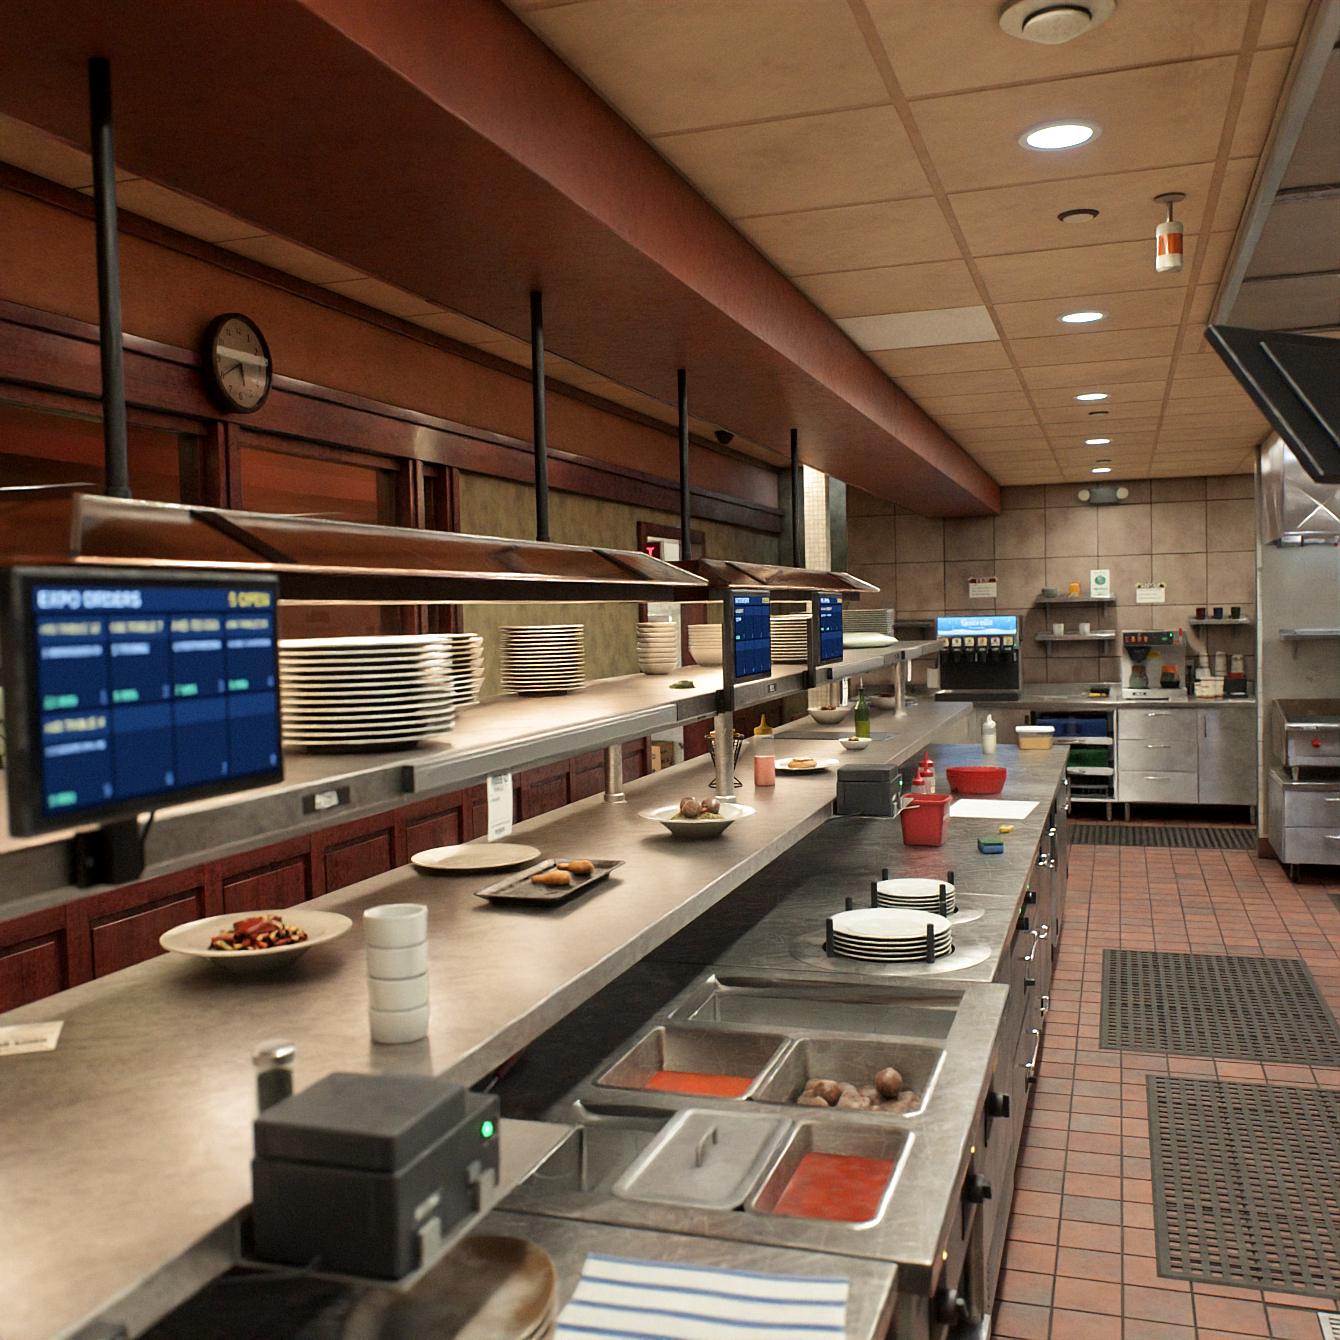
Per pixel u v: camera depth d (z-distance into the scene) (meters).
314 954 2.087
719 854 2.858
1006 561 10.892
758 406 4.768
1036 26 2.124
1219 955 6.190
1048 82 2.454
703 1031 2.371
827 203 3.155
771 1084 2.113
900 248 3.569
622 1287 1.477
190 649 1.223
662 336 3.517
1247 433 7.770
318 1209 1.153
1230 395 6.300
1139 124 2.682
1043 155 2.853
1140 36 2.264
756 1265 1.522
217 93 1.831
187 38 1.657
